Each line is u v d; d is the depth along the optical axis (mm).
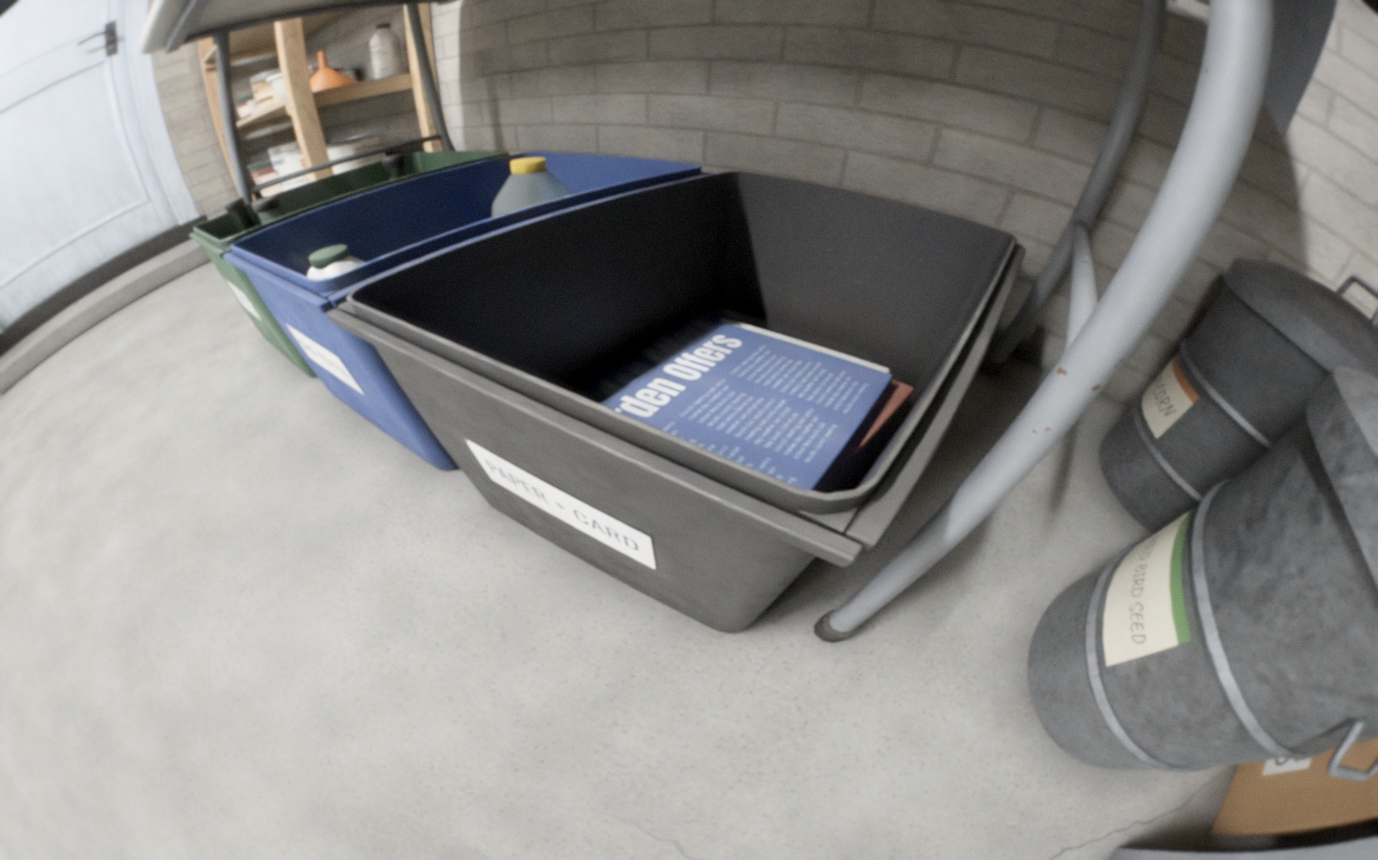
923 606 382
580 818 243
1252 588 146
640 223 406
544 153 564
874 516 151
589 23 527
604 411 168
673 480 162
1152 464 413
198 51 545
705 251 515
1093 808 213
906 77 426
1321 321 192
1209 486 347
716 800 260
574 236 357
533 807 247
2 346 605
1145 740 186
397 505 444
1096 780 235
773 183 452
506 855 211
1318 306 197
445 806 238
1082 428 558
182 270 978
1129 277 124
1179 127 280
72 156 494
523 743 287
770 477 148
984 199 517
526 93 713
